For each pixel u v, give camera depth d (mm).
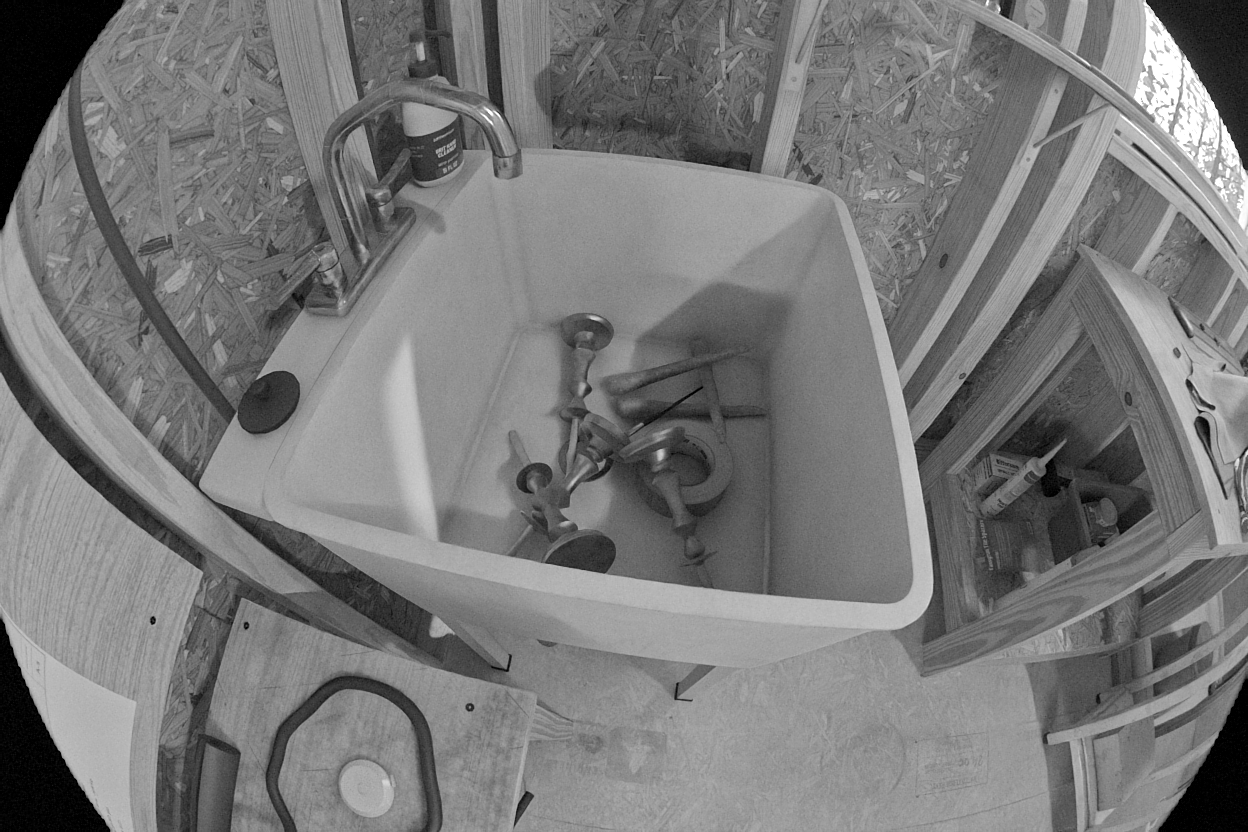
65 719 102
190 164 292
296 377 378
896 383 410
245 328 432
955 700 967
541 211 691
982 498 1080
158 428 323
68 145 128
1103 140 467
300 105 394
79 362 179
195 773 232
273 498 312
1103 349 601
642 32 655
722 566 636
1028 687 964
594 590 297
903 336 990
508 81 627
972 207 713
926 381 1037
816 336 609
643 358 836
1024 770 826
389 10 494
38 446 135
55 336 151
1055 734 821
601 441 667
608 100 764
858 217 872
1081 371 1031
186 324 344
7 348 116
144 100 200
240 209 380
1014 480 942
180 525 296
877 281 983
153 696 221
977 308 839
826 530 479
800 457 600
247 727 303
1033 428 1256
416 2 545
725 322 809
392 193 673
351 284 418
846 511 442
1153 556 433
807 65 552
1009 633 747
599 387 795
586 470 655
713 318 806
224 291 388
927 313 885
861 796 848
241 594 452
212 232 350
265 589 437
